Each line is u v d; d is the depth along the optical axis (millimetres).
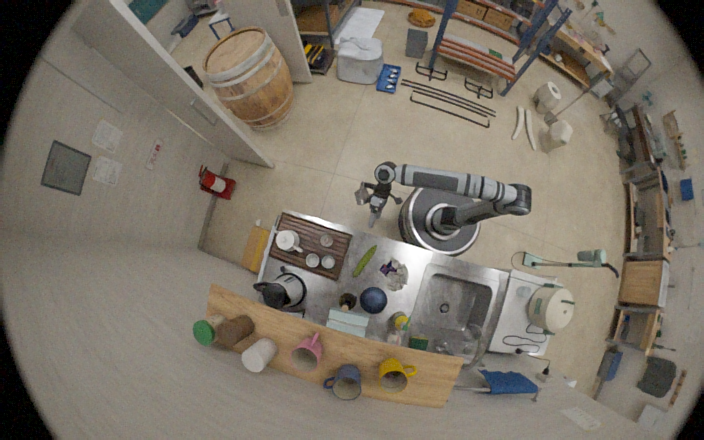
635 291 1591
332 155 2096
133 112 811
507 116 2147
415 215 1590
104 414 125
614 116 2172
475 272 1152
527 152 2105
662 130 1169
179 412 275
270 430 358
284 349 630
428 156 2093
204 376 437
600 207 2049
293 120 2136
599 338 1879
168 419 238
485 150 2102
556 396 662
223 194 2025
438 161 2088
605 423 328
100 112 559
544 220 2034
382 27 2280
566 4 1222
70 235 547
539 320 990
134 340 387
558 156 2107
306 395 544
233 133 1365
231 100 1485
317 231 1128
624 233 2013
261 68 1347
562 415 491
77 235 604
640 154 1830
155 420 213
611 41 1187
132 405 203
